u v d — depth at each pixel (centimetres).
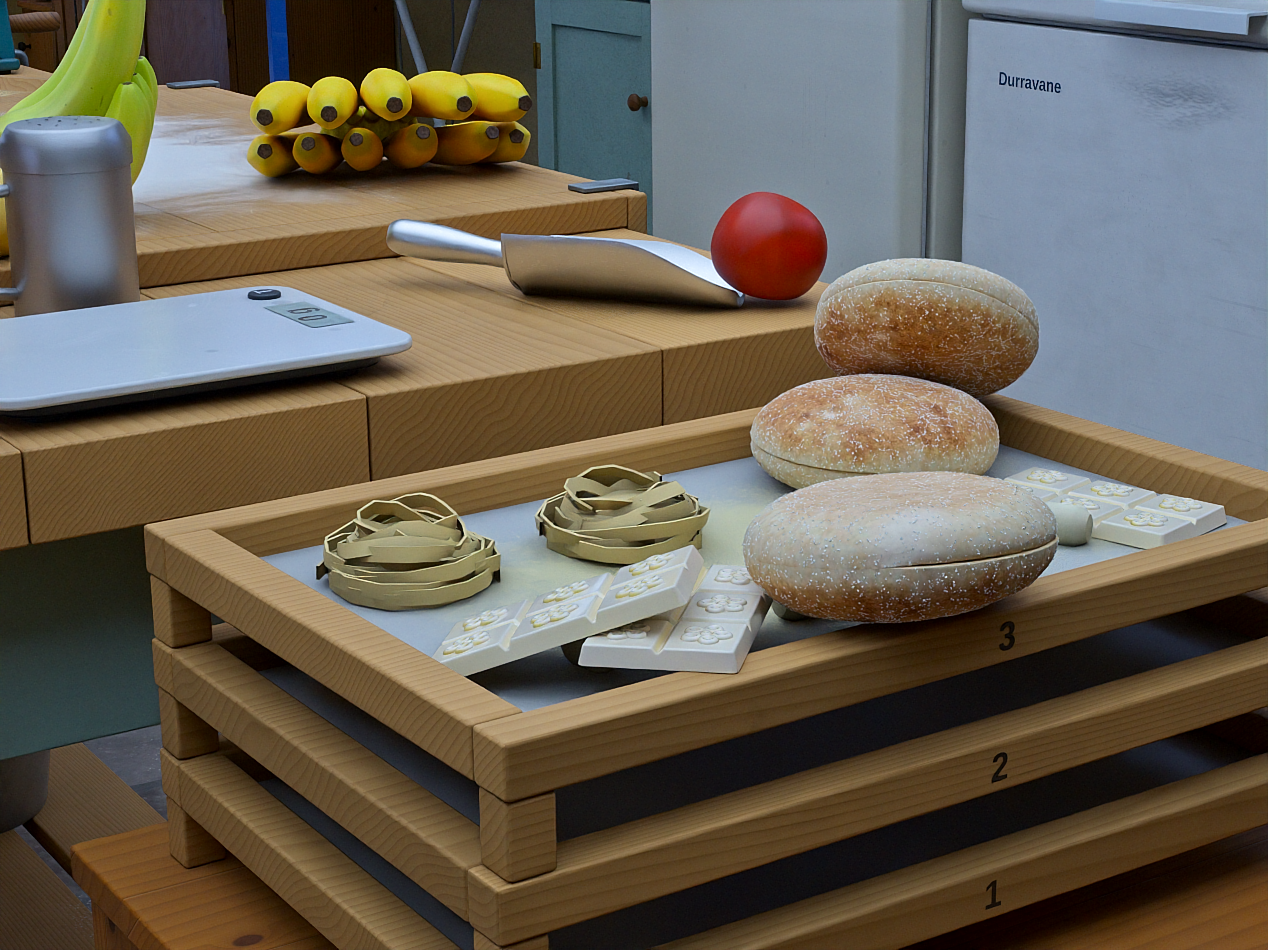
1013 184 302.0
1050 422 115.6
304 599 91.5
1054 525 87.5
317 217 146.9
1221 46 269.9
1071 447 114.4
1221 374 276.8
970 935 97.3
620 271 129.2
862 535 84.3
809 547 85.0
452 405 115.3
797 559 85.2
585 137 444.5
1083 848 94.1
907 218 312.7
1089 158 289.6
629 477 104.6
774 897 93.4
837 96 317.9
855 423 107.8
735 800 85.5
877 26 308.3
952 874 91.1
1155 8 271.1
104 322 120.3
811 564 84.9
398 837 84.5
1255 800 99.4
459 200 152.5
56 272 125.4
